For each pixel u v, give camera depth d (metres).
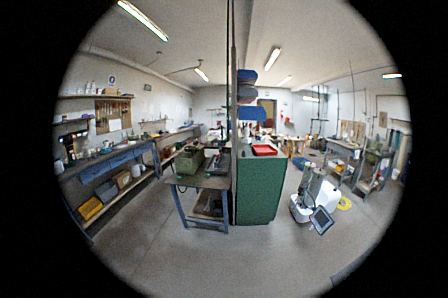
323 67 2.080
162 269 0.468
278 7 0.715
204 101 5.446
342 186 1.529
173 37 1.311
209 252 0.786
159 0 0.456
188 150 1.382
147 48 1.383
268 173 0.977
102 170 0.801
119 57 1.052
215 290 0.370
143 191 1.607
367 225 0.496
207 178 1.002
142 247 0.626
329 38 0.962
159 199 1.503
